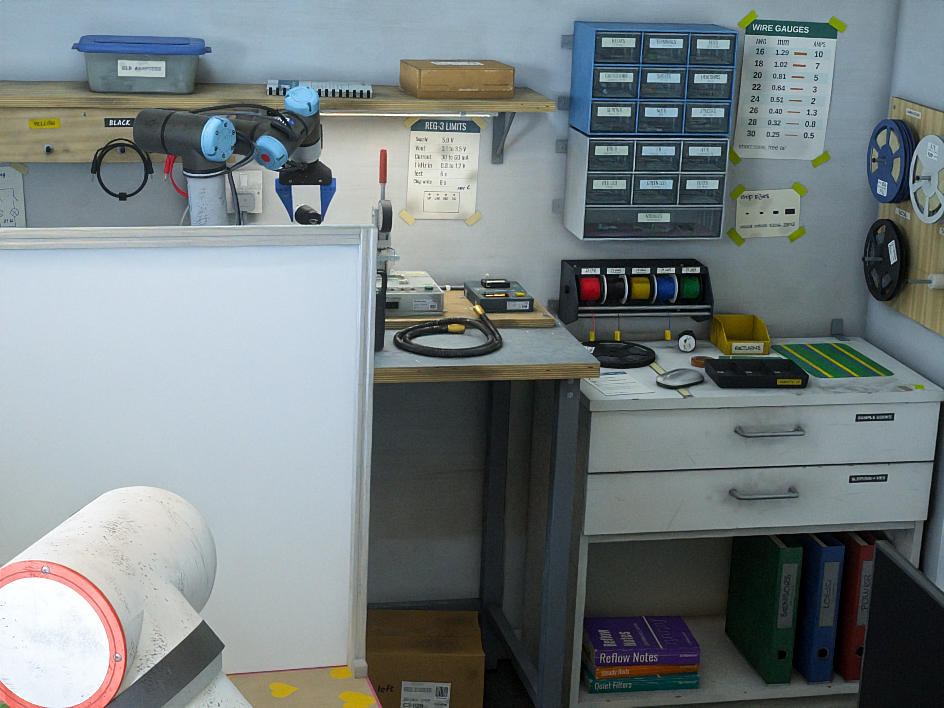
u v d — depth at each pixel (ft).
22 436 7.027
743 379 11.953
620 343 12.949
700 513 11.994
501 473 12.876
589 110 12.047
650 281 12.679
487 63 11.957
